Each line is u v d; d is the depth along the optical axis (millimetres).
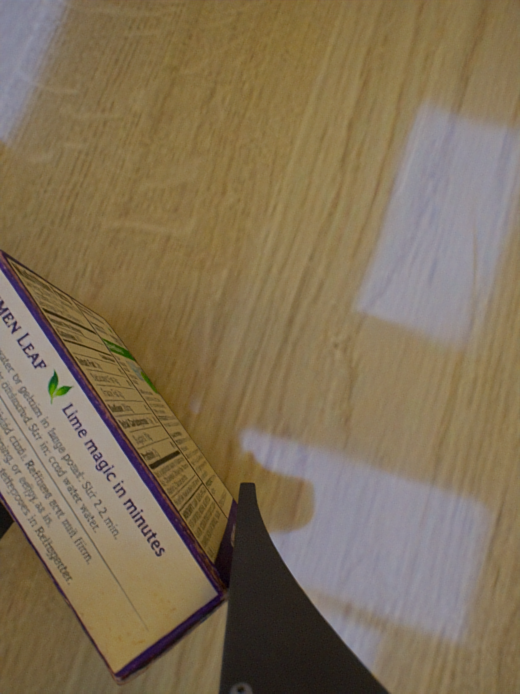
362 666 62
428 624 161
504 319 175
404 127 184
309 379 171
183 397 170
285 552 164
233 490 166
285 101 185
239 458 168
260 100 185
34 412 98
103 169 181
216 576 94
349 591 162
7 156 181
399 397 171
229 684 59
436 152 183
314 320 174
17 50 186
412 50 188
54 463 96
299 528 165
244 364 172
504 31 189
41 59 186
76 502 95
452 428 170
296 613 71
